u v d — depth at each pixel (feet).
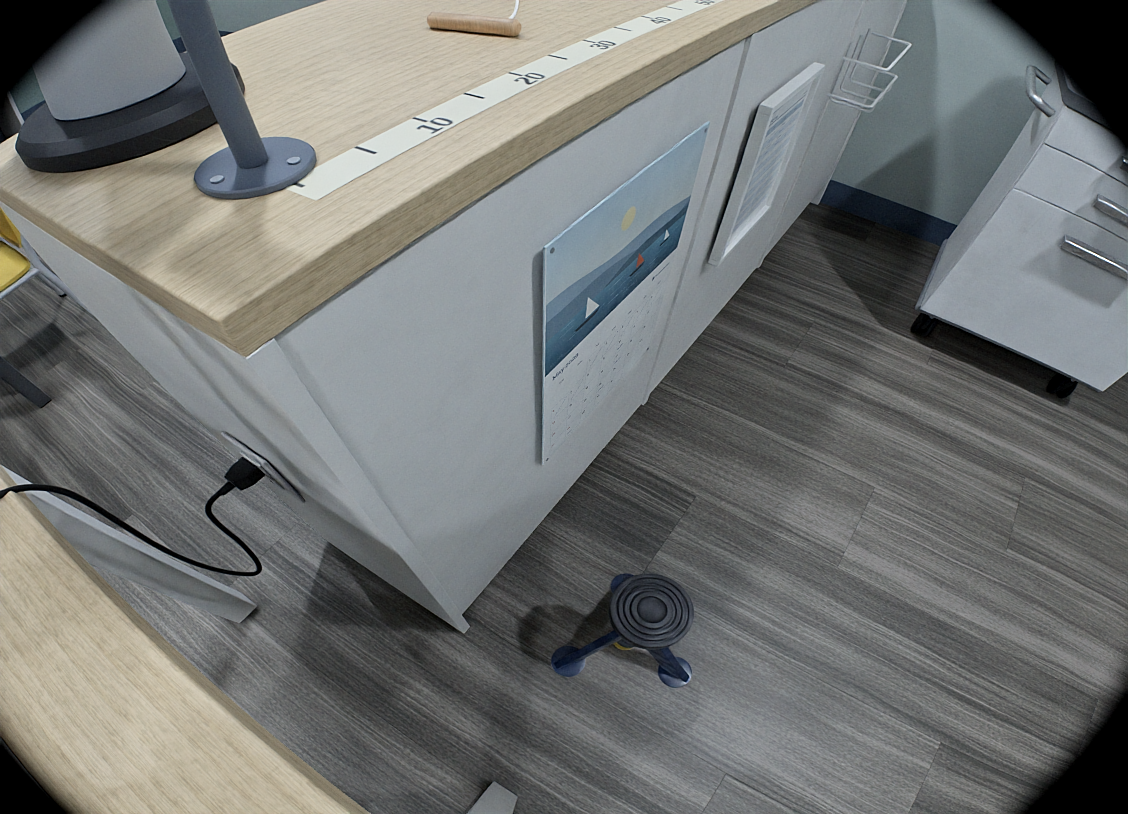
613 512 3.799
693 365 4.590
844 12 2.635
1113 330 3.538
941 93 4.508
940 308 4.299
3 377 3.873
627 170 1.633
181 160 1.047
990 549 3.623
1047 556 3.578
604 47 1.386
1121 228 3.008
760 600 3.443
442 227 1.095
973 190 5.015
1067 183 3.050
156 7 0.992
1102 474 3.973
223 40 1.503
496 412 1.855
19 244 3.928
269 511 3.779
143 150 1.052
